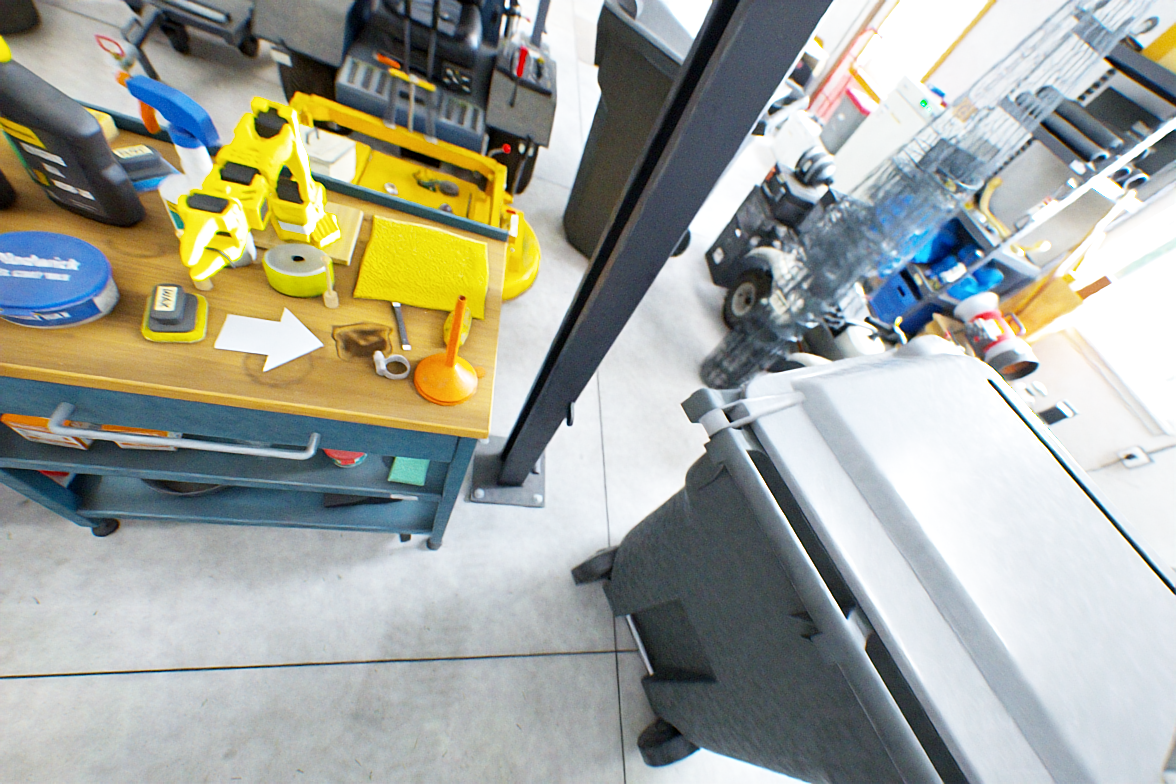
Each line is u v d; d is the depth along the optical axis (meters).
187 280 0.708
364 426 0.742
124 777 0.952
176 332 0.644
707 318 2.718
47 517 1.116
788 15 0.505
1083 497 0.854
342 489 0.988
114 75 1.917
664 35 1.676
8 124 0.584
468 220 1.006
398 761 1.134
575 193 2.401
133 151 0.736
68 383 0.596
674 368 2.354
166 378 0.623
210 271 0.481
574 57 4.079
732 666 0.932
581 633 1.471
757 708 0.890
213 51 2.238
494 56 2.367
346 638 1.223
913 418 0.831
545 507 1.655
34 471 0.887
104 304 0.627
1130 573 0.785
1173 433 2.316
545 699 1.332
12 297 0.556
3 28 1.769
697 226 3.294
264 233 0.792
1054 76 3.089
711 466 0.867
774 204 2.529
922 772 0.522
